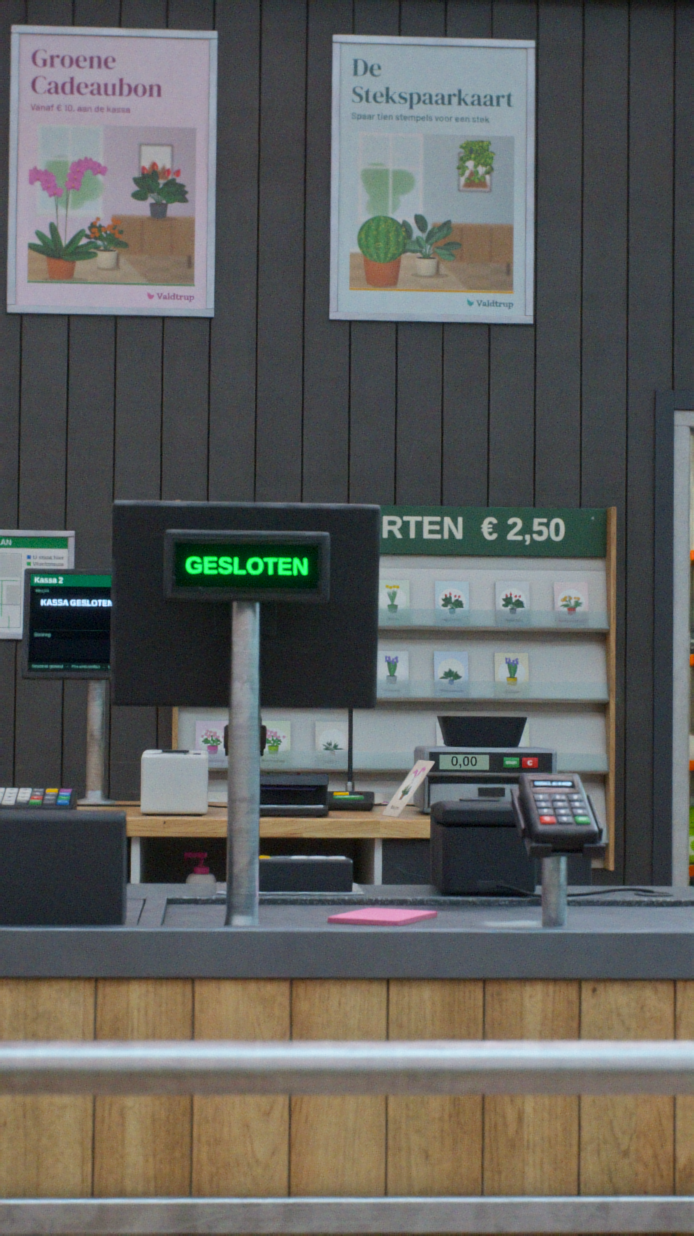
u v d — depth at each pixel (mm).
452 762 4792
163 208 6718
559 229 6800
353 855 5277
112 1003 2648
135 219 6711
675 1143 2686
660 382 6802
